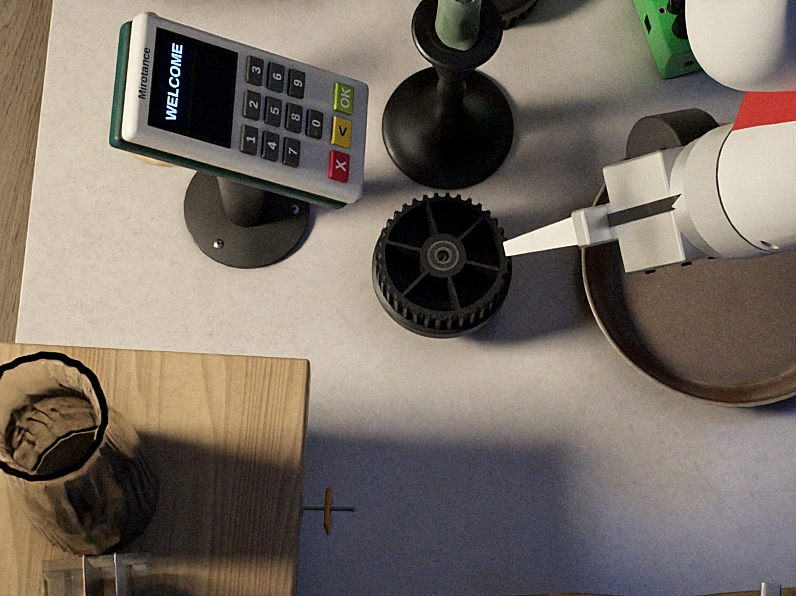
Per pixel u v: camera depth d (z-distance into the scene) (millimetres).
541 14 1496
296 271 1439
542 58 1486
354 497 1393
